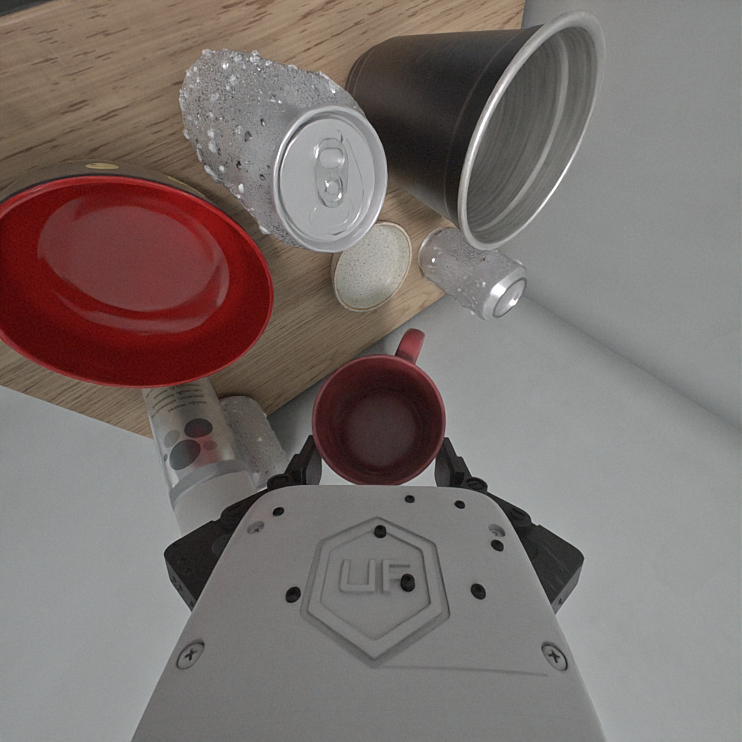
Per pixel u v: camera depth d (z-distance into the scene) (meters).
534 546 0.119
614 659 0.235
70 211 0.157
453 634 0.067
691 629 0.237
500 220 0.193
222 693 0.057
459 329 0.425
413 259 0.356
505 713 0.055
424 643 0.065
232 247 0.207
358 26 0.184
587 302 0.359
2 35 0.120
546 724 0.055
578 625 0.248
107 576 0.326
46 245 0.159
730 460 0.291
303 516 0.101
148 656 0.283
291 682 0.058
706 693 0.219
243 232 0.165
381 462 0.254
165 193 0.171
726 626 0.235
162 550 0.332
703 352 0.288
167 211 0.181
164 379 0.200
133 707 0.266
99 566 0.333
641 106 0.224
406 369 0.191
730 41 0.177
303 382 0.388
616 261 0.304
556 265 0.364
